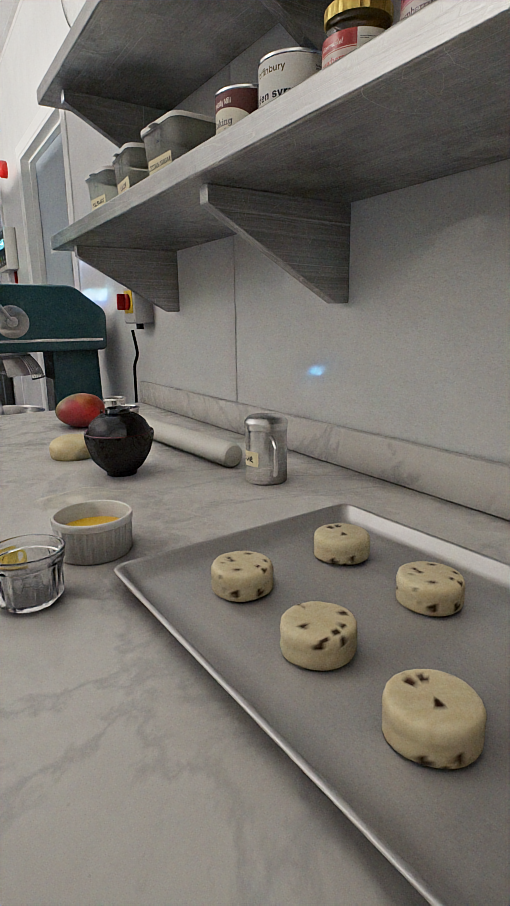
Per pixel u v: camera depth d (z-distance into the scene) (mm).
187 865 257
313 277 867
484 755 318
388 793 293
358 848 264
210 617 470
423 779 302
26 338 1740
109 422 871
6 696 376
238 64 1092
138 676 395
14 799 294
